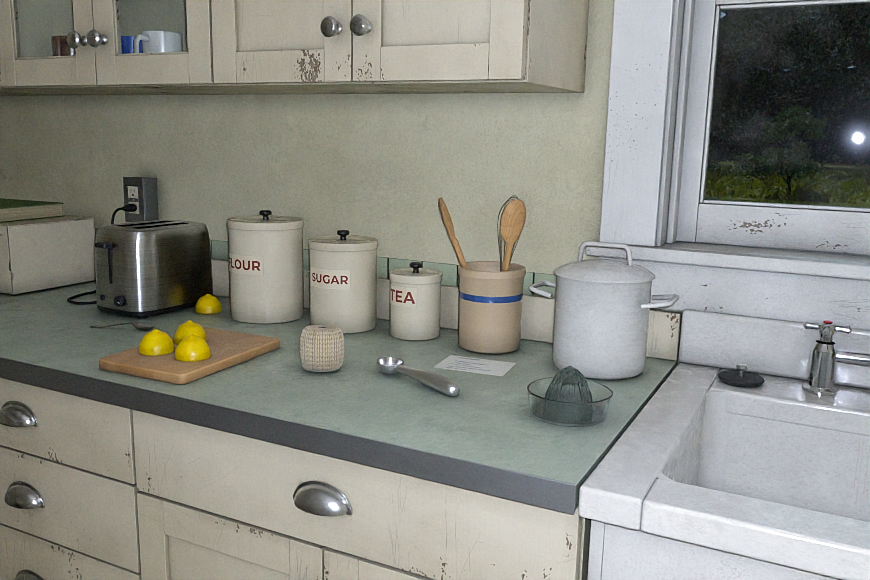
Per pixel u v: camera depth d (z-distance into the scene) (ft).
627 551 3.212
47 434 4.712
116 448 4.448
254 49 4.744
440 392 4.175
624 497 3.012
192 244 5.916
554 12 4.286
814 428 4.137
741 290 4.625
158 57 5.064
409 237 5.647
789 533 2.758
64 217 6.870
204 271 6.046
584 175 4.996
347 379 4.362
